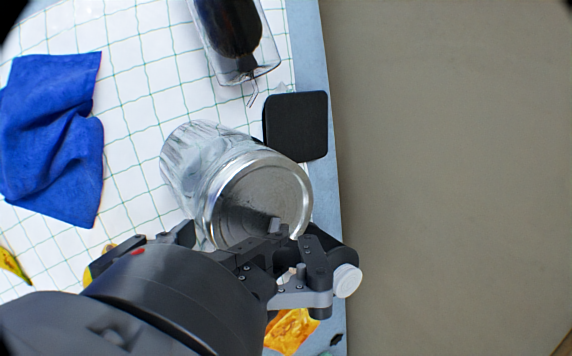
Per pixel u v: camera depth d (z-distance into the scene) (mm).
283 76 384
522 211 268
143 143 309
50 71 201
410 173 402
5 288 225
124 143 295
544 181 233
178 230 203
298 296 135
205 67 321
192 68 312
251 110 376
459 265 378
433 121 336
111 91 265
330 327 671
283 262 188
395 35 323
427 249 425
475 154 302
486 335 361
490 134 275
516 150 253
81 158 239
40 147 201
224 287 98
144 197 330
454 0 235
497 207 298
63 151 229
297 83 402
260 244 163
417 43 304
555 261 239
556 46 165
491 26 216
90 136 244
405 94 354
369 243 545
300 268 146
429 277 440
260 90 373
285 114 381
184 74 309
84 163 259
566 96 178
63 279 284
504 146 265
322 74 420
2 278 220
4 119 159
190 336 68
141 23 255
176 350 54
